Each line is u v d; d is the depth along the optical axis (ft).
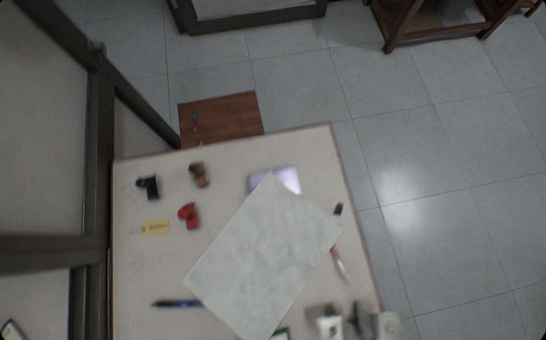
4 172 1.155
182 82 5.515
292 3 5.628
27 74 1.377
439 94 5.479
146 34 5.916
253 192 1.747
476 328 4.110
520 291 4.281
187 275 1.626
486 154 5.057
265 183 1.769
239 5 5.421
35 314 1.550
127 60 5.685
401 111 5.340
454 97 5.460
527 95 5.499
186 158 1.871
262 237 1.701
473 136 5.177
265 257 1.663
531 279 4.340
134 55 5.728
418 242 4.525
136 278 1.620
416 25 6.014
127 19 6.053
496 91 5.519
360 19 6.111
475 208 4.720
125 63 5.660
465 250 4.487
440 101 5.425
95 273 1.591
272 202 1.729
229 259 1.657
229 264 1.648
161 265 1.645
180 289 1.603
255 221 1.724
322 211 1.760
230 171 1.843
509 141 5.150
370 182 4.859
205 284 1.606
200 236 1.703
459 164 4.986
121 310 1.563
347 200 1.785
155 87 5.472
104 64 2.035
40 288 1.596
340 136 5.149
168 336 1.523
